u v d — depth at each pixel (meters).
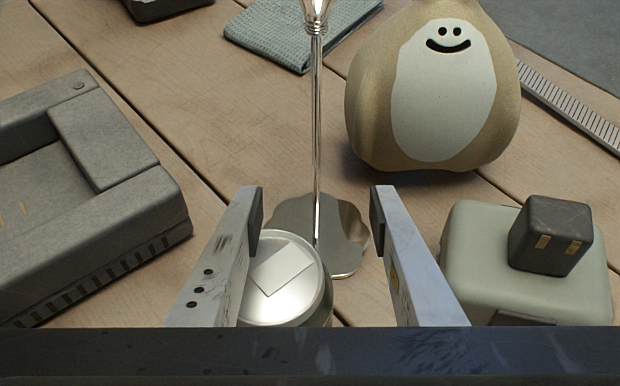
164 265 0.324
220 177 0.368
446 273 0.272
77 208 0.287
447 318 0.117
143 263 0.325
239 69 0.441
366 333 0.082
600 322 0.253
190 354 0.077
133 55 0.452
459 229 0.284
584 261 0.271
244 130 0.397
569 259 0.249
